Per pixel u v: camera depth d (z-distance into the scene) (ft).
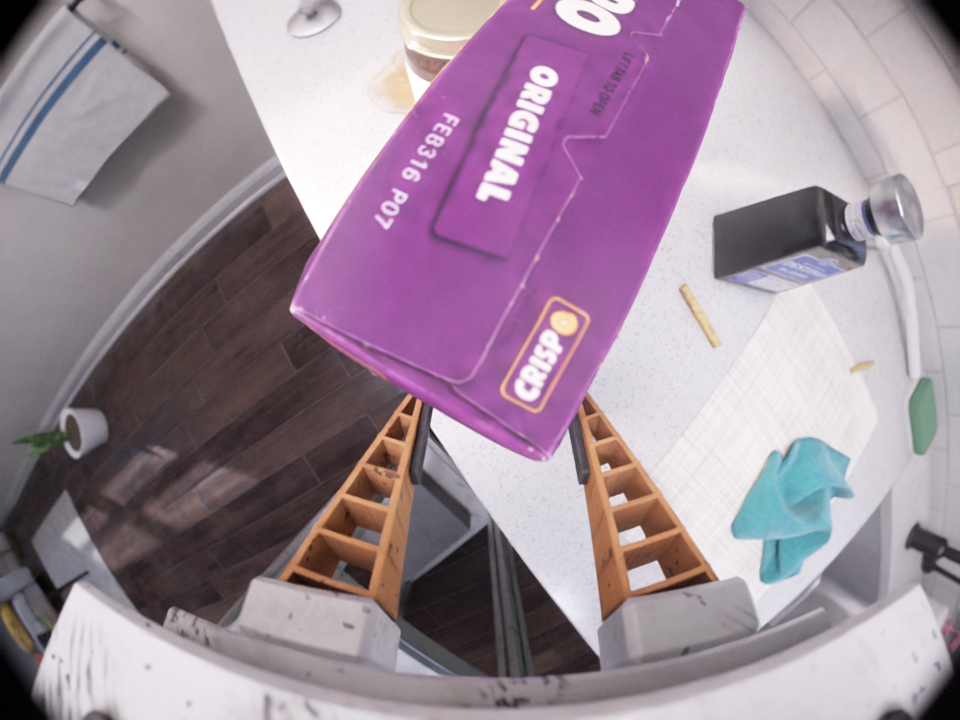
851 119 0.828
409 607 3.993
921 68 0.387
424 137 0.217
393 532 0.213
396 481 0.243
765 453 0.943
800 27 0.748
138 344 3.795
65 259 2.112
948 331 0.768
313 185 0.893
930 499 1.007
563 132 0.216
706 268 0.925
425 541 3.130
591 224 0.221
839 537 0.978
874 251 0.940
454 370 0.220
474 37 0.215
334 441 3.902
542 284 0.222
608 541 0.203
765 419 0.939
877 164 0.828
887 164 0.779
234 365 3.846
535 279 0.222
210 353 3.832
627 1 0.212
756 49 0.902
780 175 0.921
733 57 0.902
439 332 0.220
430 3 0.503
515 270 0.219
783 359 0.934
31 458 3.597
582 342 0.223
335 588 0.175
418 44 0.537
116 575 3.893
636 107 0.218
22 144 0.856
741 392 0.933
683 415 0.937
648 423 0.935
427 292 0.220
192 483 3.878
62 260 2.081
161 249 3.315
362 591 0.171
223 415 3.861
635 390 0.931
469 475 0.928
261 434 3.880
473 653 4.039
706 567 0.171
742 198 0.920
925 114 0.485
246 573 3.936
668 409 0.935
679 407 0.936
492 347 0.223
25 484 3.772
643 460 0.938
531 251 0.218
